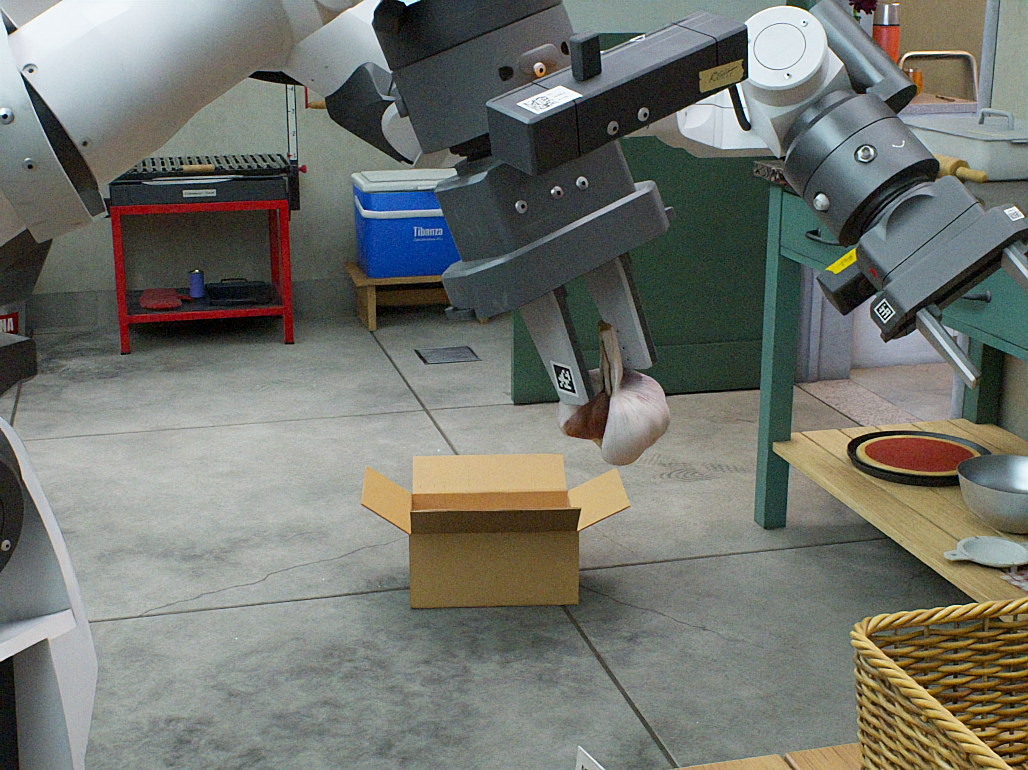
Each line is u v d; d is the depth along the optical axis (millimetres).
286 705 2701
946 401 4584
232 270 5625
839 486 3188
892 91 1043
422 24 654
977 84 6164
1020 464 3053
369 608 3107
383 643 2947
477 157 692
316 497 3753
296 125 5252
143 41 602
